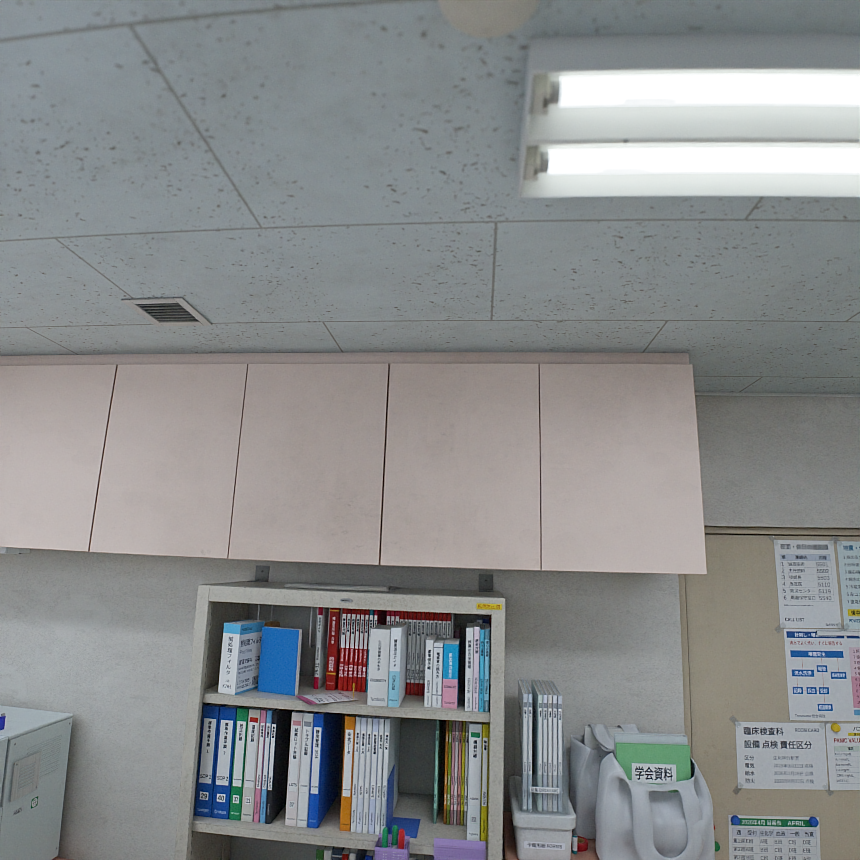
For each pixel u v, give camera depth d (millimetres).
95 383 1796
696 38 649
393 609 1609
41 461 1753
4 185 975
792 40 637
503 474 1609
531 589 1952
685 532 1527
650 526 1540
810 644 1869
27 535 1702
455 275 1268
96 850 1884
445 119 810
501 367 1680
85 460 1739
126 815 1903
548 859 1475
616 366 1648
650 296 1329
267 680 1687
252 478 1675
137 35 678
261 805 1580
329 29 669
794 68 629
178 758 1931
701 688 1874
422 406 1676
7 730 1713
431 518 1601
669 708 1825
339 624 1802
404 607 1607
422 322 1529
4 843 1619
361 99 778
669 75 708
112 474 1720
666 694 1836
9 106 791
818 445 1966
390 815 1595
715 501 1958
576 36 664
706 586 1945
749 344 1588
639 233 1076
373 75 737
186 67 727
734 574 1945
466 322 1519
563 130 765
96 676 2021
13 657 2064
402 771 1848
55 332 1671
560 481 1590
